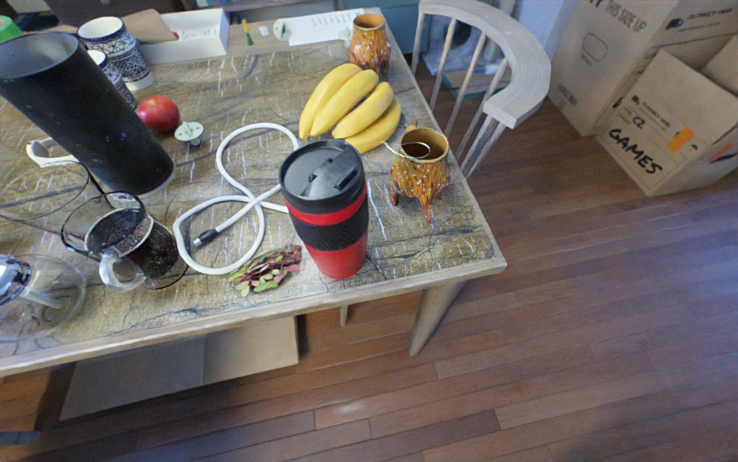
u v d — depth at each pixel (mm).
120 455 930
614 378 1001
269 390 1011
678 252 1240
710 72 1353
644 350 1045
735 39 1265
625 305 1129
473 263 418
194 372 992
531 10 1733
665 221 1321
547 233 1306
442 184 410
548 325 1098
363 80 504
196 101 631
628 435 919
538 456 897
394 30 1795
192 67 701
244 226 459
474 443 917
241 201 485
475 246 430
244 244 442
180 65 707
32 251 445
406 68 678
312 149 310
